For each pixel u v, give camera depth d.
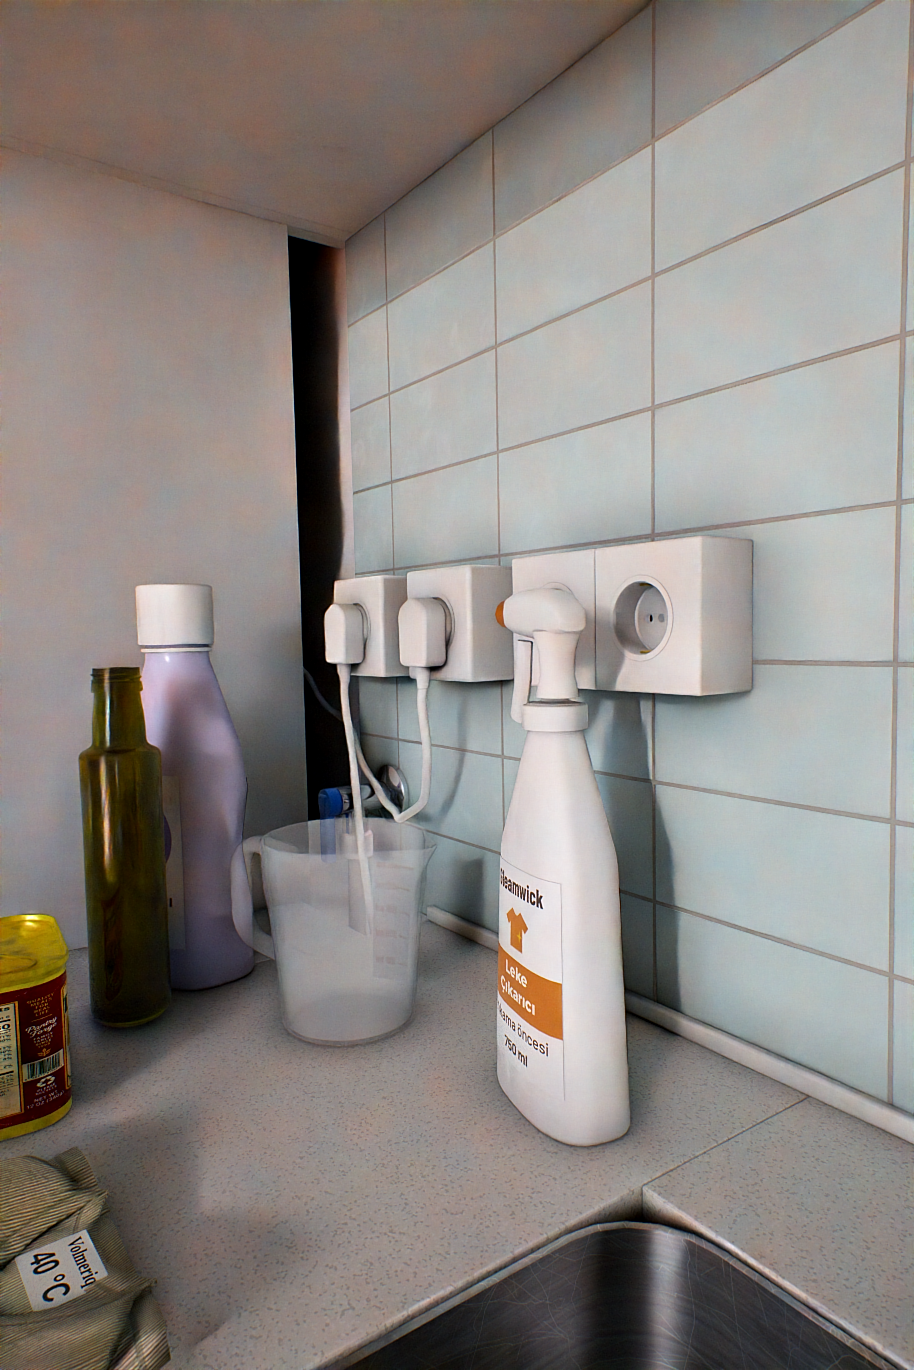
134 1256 0.358
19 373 0.667
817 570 0.451
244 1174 0.409
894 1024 0.433
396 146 0.660
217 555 0.761
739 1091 0.473
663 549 0.475
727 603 0.470
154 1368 0.288
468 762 0.708
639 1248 0.372
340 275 0.844
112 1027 0.565
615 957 0.427
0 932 0.507
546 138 0.593
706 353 0.499
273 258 0.777
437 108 0.614
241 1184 0.402
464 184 0.667
